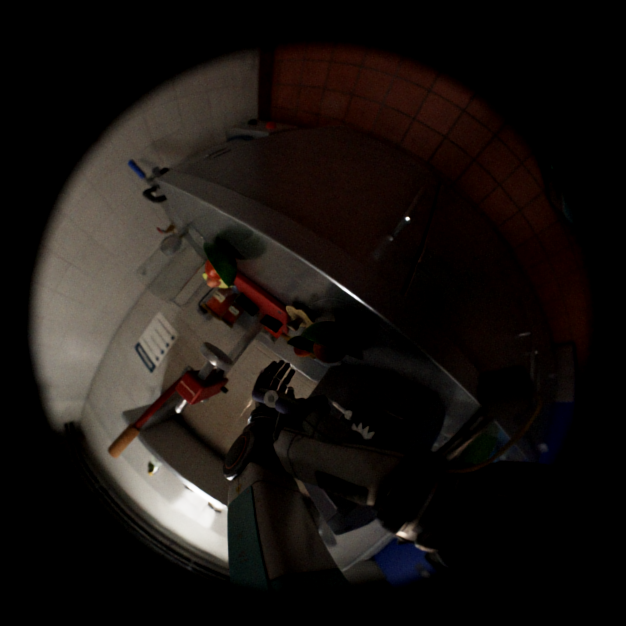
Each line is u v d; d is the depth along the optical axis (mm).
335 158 243
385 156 308
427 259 191
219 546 312
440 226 235
